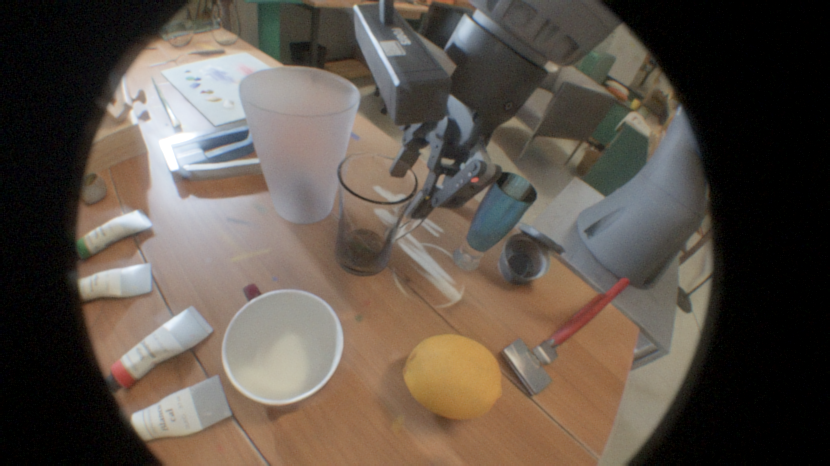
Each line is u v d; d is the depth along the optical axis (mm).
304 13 2213
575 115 2003
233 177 405
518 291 388
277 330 276
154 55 639
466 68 177
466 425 265
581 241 590
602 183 1733
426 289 357
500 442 260
